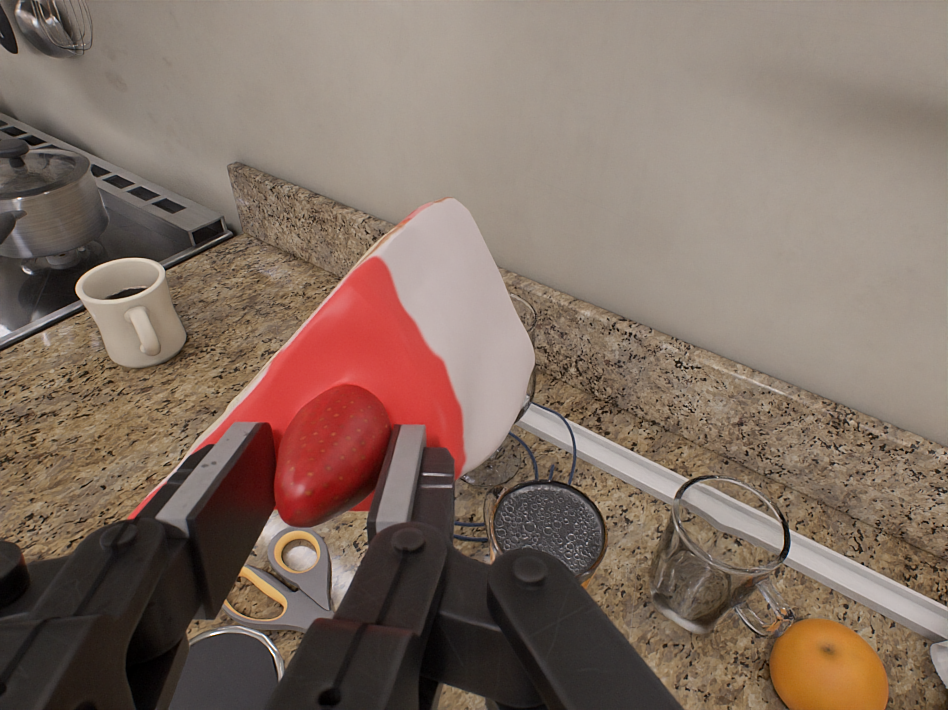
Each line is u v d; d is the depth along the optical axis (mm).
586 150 518
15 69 1032
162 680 90
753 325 518
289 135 725
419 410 140
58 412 593
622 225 537
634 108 475
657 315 568
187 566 99
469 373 153
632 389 609
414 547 88
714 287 520
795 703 393
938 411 470
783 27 393
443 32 534
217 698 225
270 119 729
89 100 948
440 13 525
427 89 576
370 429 121
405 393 138
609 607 470
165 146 895
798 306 487
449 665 88
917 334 448
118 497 523
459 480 555
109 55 849
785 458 550
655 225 519
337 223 733
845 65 385
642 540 517
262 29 655
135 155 960
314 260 803
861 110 393
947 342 439
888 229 421
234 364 658
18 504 513
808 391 520
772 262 480
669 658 443
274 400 135
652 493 551
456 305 156
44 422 583
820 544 523
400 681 66
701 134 457
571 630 76
